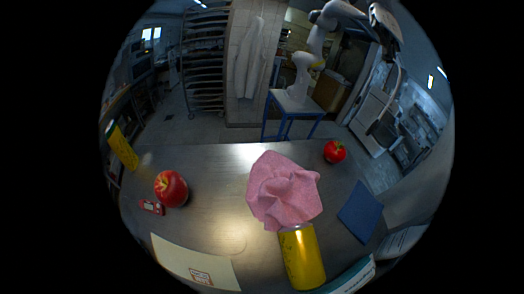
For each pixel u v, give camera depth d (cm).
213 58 103.8
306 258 8.1
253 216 16.9
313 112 80.4
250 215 16.9
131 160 9.5
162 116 130.0
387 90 129.1
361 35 145.4
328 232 15.7
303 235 11.2
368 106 166.9
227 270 6.5
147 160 15.2
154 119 118.7
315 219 18.1
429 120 77.2
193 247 7.8
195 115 153.6
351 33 169.2
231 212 16.4
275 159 27.9
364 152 179.9
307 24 303.9
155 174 14.5
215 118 159.5
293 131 177.1
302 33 511.6
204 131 135.5
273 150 30.1
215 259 7.7
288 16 259.9
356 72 193.0
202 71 121.0
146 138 89.1
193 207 14.3
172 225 9.0
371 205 20.1
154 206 8.6
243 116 143.9
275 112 206.4
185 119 141.4
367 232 13.3
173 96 180.0
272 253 11.7
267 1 51.7
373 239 11.5
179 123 132.1
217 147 26.4
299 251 9.3
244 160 25.8
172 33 133.7
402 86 121.3
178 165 19.2
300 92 79.5
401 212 16.5
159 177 10.8
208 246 9.5
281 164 27.2
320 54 59.8
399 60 111.0
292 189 22.6
